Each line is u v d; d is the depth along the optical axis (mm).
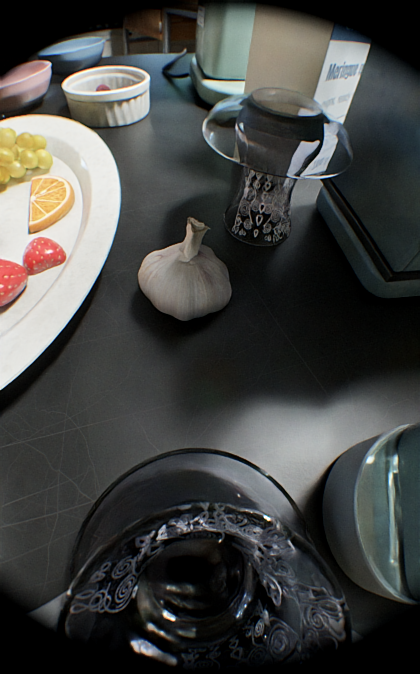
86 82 347
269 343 203
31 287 201
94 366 184
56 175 268
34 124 291
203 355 194
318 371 196
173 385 182
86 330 196
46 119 295
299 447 170
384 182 190
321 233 266
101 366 184
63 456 156
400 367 203
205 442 167
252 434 171
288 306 220
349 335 212
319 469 164
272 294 225
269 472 162
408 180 170
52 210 230
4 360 156
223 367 191
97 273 187
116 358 188
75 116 331
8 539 132
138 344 194
